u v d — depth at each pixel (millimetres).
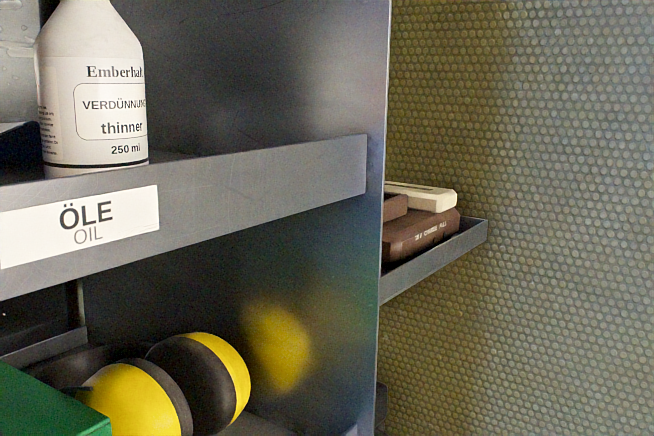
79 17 330
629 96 601
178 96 502
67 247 230
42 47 329
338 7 400
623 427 662
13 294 215
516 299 705
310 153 353
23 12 562
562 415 699
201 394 457
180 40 489
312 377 473
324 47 412
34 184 215
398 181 766
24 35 565
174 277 547
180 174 272
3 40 550
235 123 471
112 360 561
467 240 646
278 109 444
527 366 713
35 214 217
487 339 736
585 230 647
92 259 240
